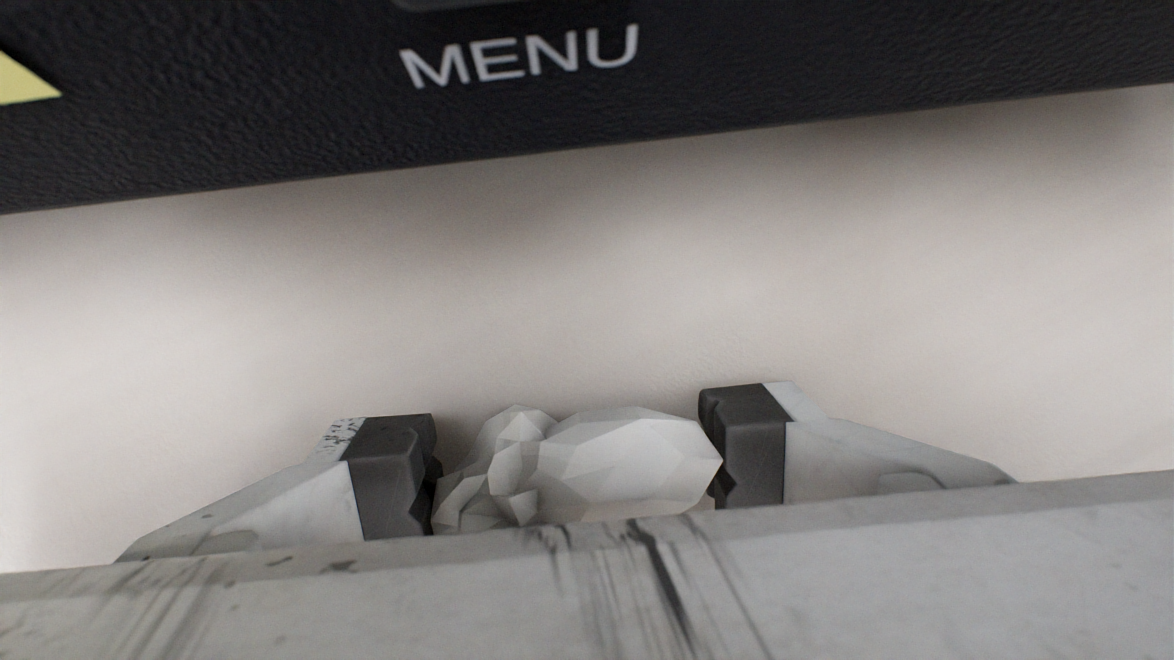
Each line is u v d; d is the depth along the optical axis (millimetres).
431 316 117
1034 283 115
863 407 111
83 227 122
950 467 69
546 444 86
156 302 119
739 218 119
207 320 118
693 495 84
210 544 65
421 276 118
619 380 113
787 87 51
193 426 114
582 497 80
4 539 111
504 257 119
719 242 118
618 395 113
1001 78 53
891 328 114
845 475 78
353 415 113
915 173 120
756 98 52
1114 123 121
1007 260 116
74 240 122
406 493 86
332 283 119
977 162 120
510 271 118
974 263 116
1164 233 116
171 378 116
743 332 114
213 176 55
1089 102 122
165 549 65
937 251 117
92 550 110
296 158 53
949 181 119
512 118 51
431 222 120
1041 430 110
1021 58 51
